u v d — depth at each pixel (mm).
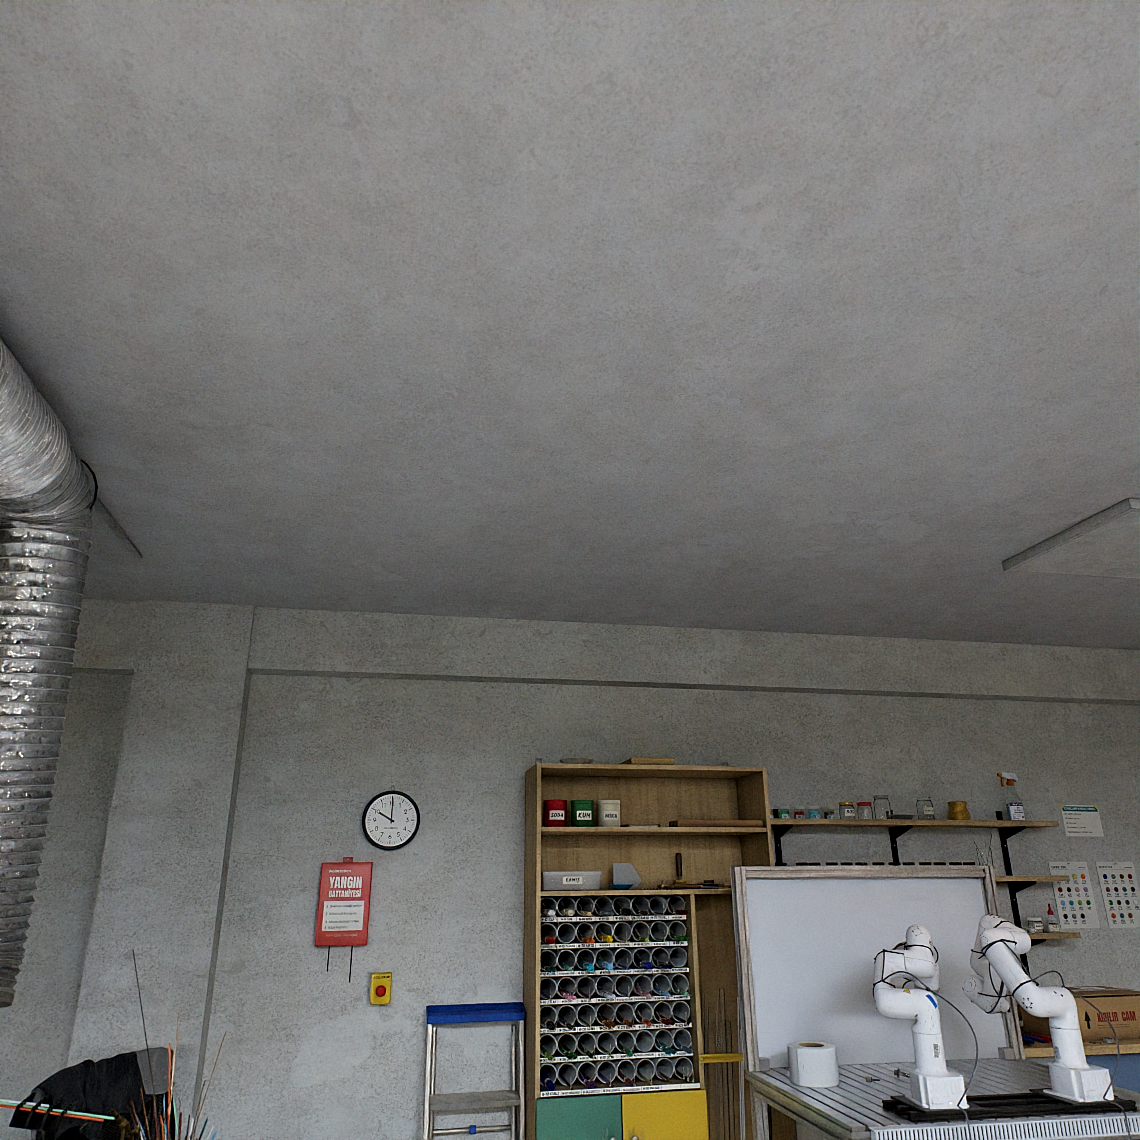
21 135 1385
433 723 3862
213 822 3429
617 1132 3168
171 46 1239
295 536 2993
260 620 3746
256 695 3752
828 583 3523
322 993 3434
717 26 1214
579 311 1817
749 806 3859
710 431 2311
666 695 4121
